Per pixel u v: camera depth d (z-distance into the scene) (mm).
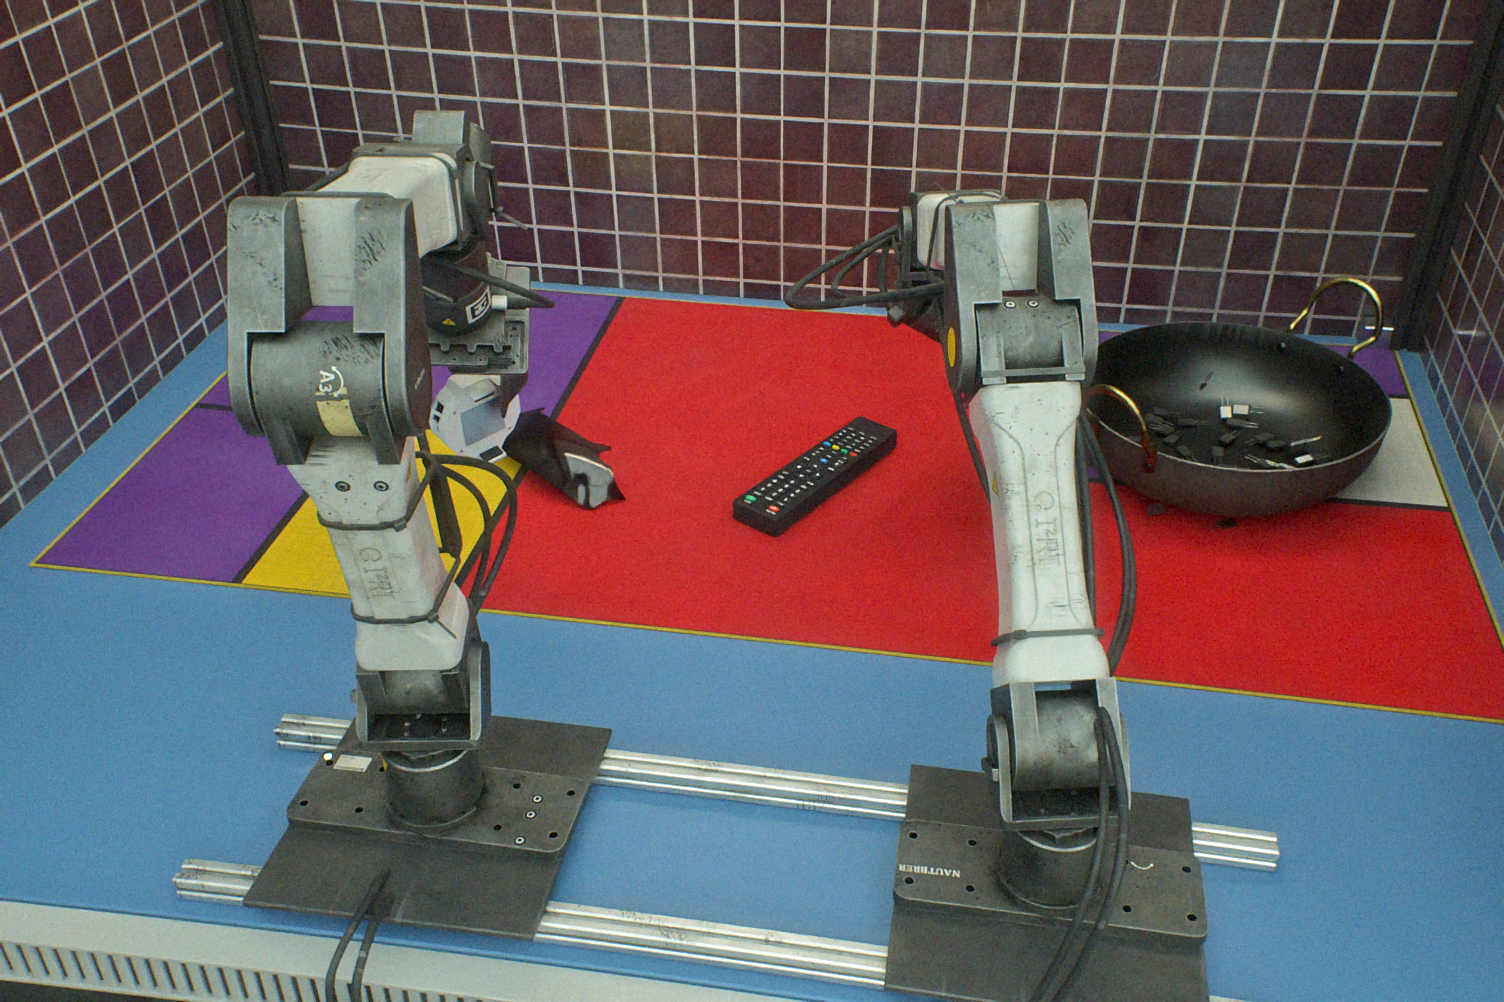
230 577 1303
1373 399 1415
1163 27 1506
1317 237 1603
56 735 1143
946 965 926
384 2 1630
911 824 1009
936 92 1580
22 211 1360
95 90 1449
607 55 1619
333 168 1756
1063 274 954
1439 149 1532
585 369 1612
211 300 1676
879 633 1234
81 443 1469
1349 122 1530
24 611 1268
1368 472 1433
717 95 1622
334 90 1699
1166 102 1547
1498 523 1330
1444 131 1522
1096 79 1545
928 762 1110
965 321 945
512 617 1256
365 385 763
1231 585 1287
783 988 944
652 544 1341
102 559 1325
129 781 1101
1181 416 1515
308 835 1020
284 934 988
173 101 1576
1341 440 1440
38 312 1391
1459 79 1492
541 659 1210
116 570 1312
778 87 1606
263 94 1695
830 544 1340
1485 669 1196
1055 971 861
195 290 1643
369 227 766
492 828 1009
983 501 1396
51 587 1295
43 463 1416
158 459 1461
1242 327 1511
